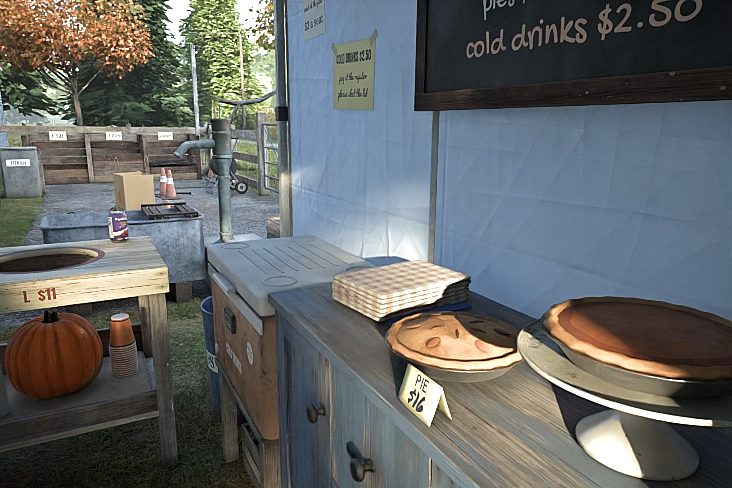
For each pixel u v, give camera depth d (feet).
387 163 5.215
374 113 5.350
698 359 1.689
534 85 3.238
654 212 2.798
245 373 4.802
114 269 5.440
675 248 2.717
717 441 2.093
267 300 4.150
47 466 6.067
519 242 3.702
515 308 3.802
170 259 11.351
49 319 5.899
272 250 5.530
